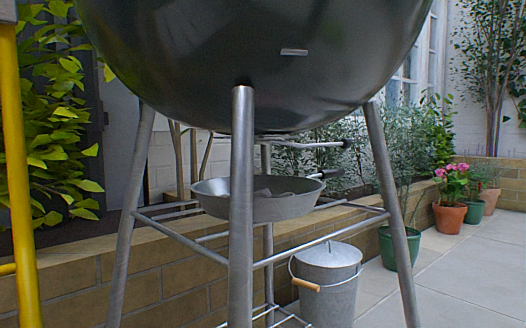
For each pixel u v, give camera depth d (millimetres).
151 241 633
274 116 348
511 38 2434
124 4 275
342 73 315
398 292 1119
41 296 514
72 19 853
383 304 1044
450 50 2834
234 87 296
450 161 2293
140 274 622
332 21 271
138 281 620
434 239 1649
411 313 478
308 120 374
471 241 1614
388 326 927
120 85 1021
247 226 277
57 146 558
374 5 279
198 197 430
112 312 498
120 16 285
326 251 915
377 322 947
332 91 331
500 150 2615
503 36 2498
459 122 2823
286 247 1021
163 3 261
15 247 339
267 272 736
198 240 342
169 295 667
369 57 316
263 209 389
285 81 303
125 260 494
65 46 913
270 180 568
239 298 267
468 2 2705
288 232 1022
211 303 741
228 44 272
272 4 253
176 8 260
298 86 310
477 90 2704
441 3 2795
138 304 623
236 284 269
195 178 877
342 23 275
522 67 2470
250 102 295
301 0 255
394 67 369
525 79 2403
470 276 1235
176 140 857
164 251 653
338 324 886
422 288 1145
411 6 310
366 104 451
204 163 920
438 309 1012
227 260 298
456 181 1656
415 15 324
